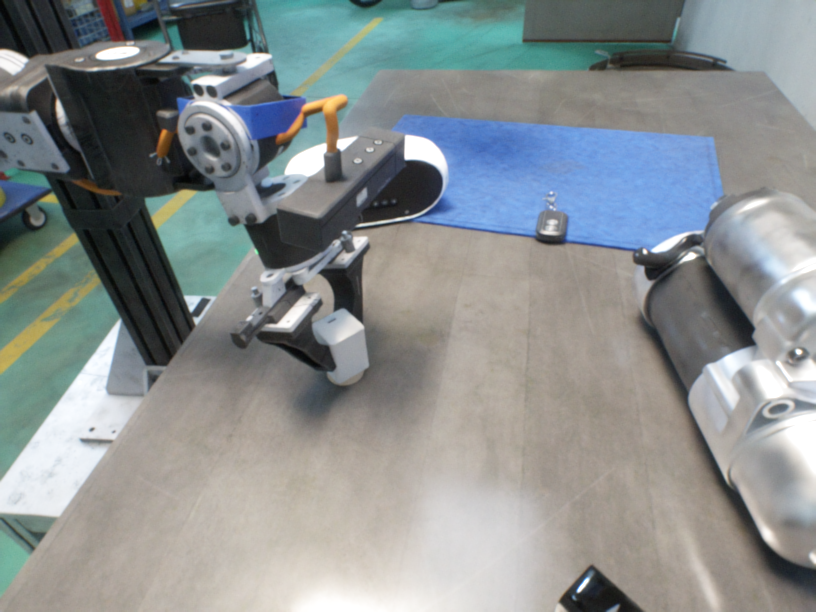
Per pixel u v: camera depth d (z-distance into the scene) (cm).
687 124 82.9
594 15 345.1
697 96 90.9
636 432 41.6
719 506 36.8
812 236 31.5
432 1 455.6
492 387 46.0
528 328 51.1
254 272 60.8
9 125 36.2
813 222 32.6
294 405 45.9
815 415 31.1
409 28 417.2
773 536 30.8
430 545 36.0
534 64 334.0
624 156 75.4
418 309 54.2
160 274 69.2
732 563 33.9
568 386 45.5
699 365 38.5
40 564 36.7
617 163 74.0
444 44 378.8
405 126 88.2
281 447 42.7
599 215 64.4
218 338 52.9
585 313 52.2
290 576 35.1
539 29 358.6
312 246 31.5
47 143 36.5
